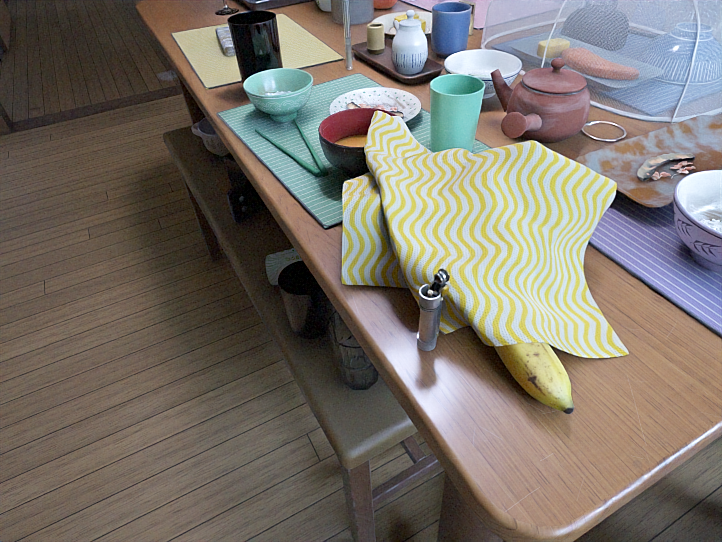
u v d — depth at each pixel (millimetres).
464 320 399
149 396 1186
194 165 1140
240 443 1084
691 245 418
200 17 1127
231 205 927
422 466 847
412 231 411
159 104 2477
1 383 1234
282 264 787
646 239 473
